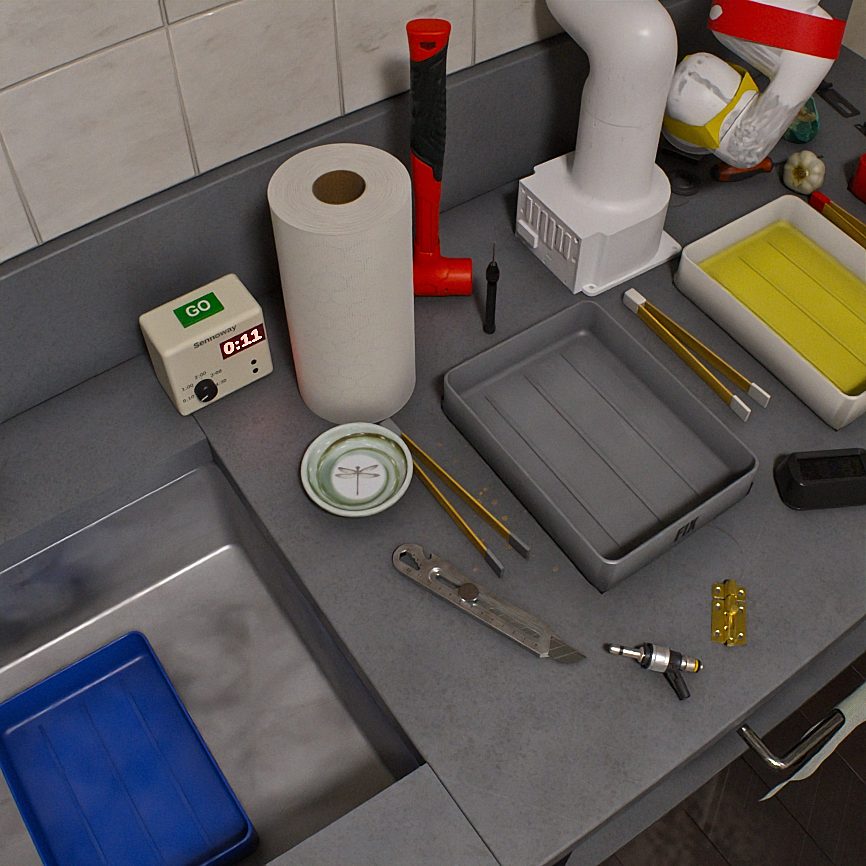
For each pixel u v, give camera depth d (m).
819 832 1.524
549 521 0.815
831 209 1.063
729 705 0.739
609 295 1.001
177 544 0.984
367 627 0.784
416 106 0.817
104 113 0.772
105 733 0.907
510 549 0.826
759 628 0.778
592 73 0.872
